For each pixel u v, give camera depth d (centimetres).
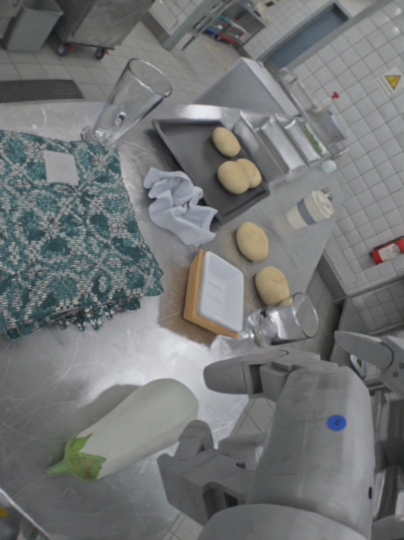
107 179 37.2
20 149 29.1
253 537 5.5
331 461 7.8
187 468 11.8
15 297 24.7
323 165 153.1
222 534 5.9
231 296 49.6
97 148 38.1
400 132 228.7
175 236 51.3
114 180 37.9
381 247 273.1
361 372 249.7
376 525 15.3
